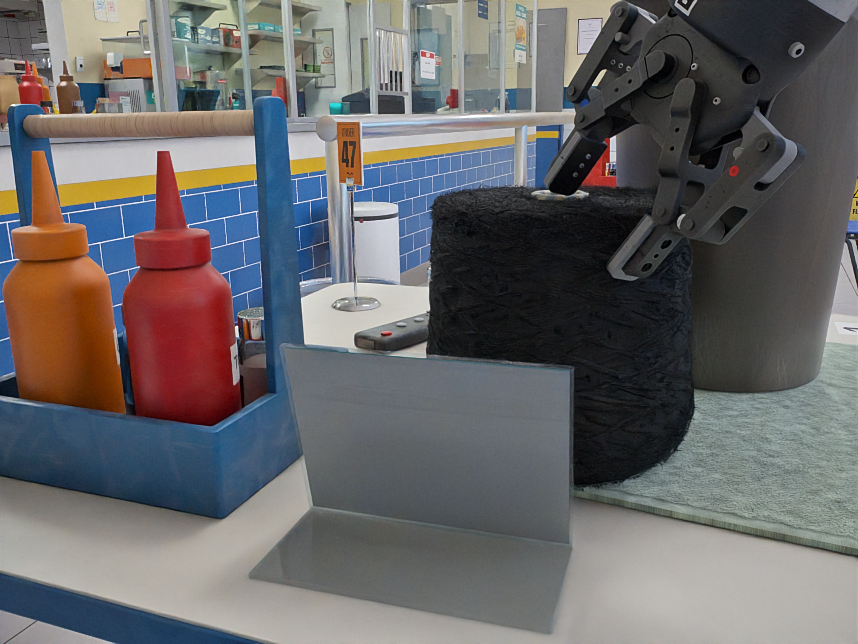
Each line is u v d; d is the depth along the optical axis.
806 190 0.554
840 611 0.353
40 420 0.477
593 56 0.429
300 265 3.337
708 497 0.451
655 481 0.472
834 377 0.648
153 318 0.442
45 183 0.483
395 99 4.477
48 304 0.476
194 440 0.436
